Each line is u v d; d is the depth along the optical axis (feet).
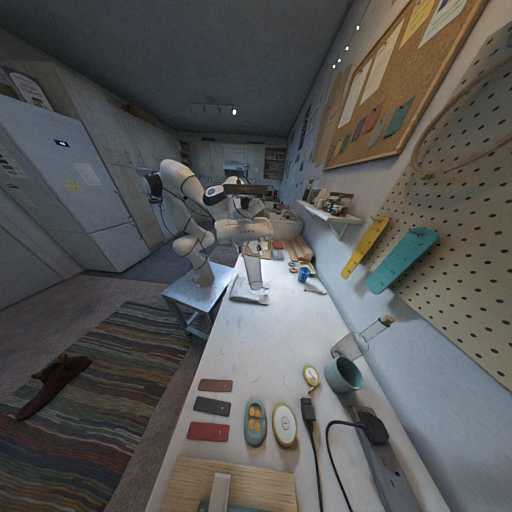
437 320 0.925
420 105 1.175
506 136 0.668
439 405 0.922
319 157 3.481
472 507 0.756
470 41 0.942
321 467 0.898
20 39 3.854
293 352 1.504
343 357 1.248
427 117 1.158
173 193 1.999
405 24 1.405
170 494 0.759
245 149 10.070
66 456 2.021
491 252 0.736
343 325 1.843
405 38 1.386
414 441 1.037
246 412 1.066
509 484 0.660
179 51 3.912
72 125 3.877
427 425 0.973
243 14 2.932
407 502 0.766
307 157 4.595
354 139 2.061
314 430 1.032
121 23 3.291
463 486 0.793
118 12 3.069
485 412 0.744
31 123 3.212
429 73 1.141
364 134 1.860
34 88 3.500
